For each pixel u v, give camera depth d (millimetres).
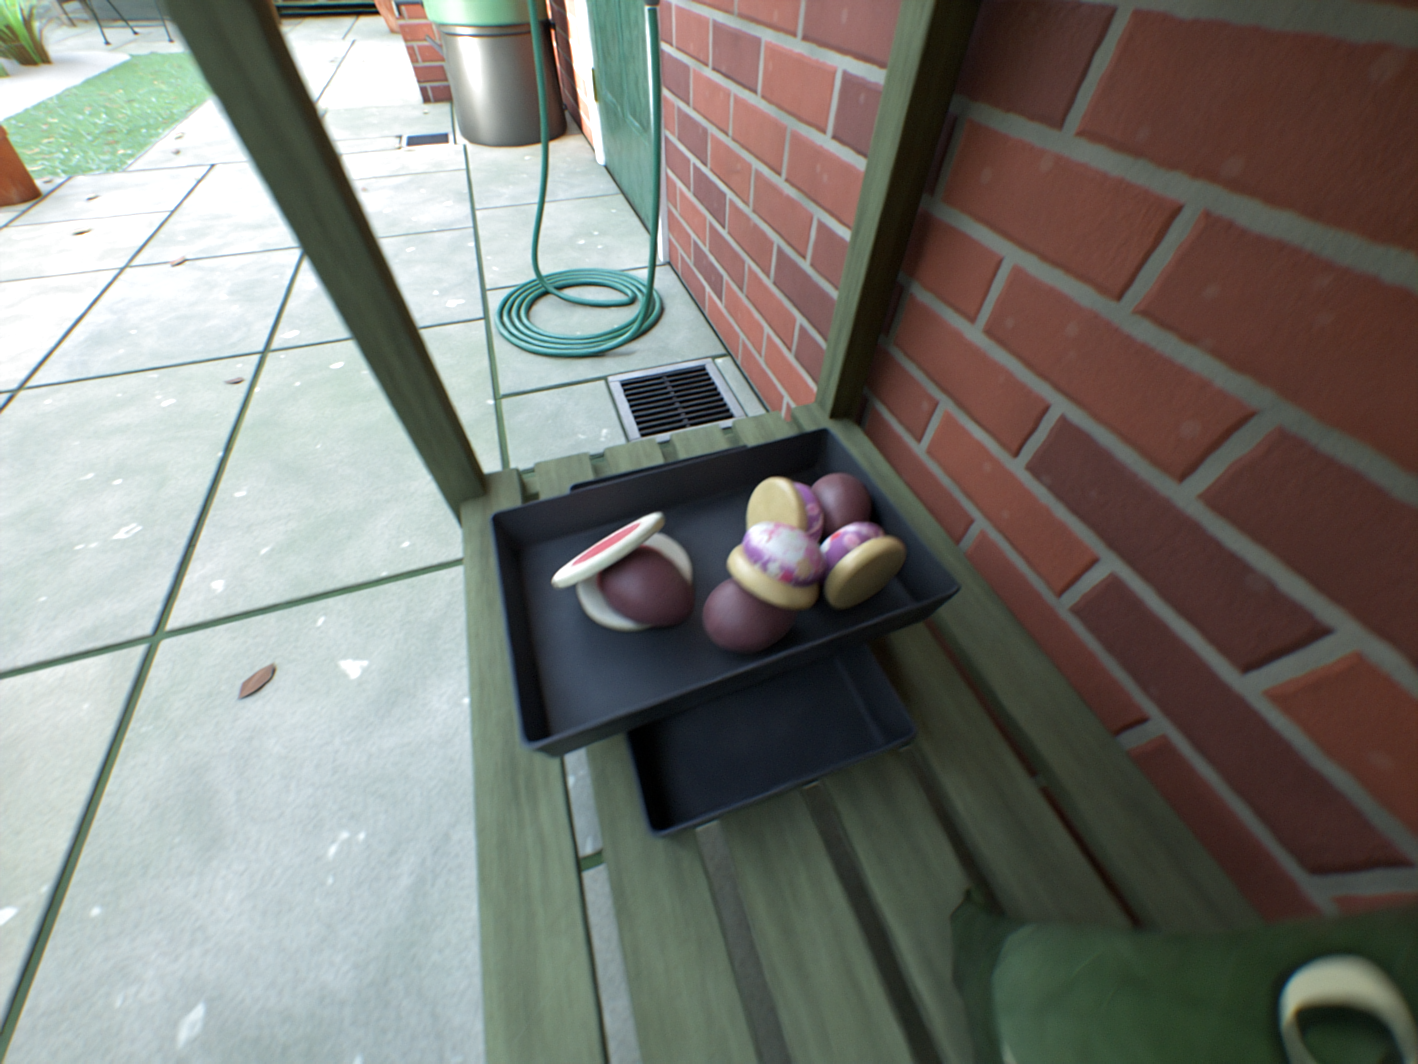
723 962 327
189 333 1181
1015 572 507
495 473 610
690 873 357
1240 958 160
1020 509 483
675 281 1361
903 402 609
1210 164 294
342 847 536
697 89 964
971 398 507
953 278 492
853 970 325
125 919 497
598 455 932
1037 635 500
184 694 639
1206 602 351
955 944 318
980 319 474
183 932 491
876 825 376
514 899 347
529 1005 313
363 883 516
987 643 471
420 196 1758
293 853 532
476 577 515
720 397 1036
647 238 1540
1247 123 276
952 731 420
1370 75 234
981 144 429
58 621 703
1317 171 256
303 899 508
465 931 492
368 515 830
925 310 538
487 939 333
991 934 289
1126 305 354
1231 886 354
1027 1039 230
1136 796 390
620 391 1047
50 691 641
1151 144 318
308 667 663
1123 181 337
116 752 600
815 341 772
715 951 330
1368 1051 120
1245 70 272
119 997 461
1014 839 371
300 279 1357
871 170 484
